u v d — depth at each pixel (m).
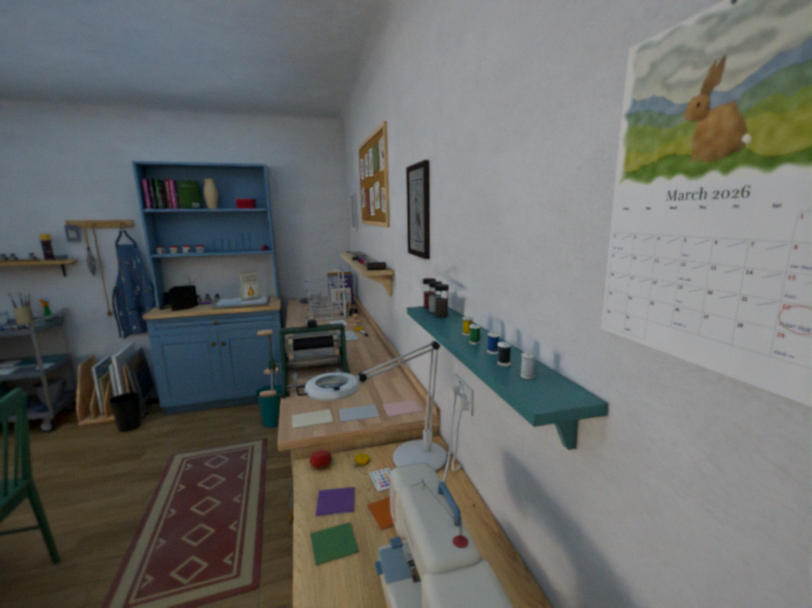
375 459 1.456
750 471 0.488
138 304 3.512
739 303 0.479
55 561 1.992
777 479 0.461
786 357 0.438
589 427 0.754
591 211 0.706
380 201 2.336
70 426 3.269
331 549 1.070
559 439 0.847
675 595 0.605
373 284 2.833
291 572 1.905
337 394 1.205
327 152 3.683
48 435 3.145
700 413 0.541
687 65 0.520
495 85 0.994
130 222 3.384
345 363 2.018
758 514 0.484
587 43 0.689
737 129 0.468
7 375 3.022
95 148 3.237
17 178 3.154
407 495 0.848
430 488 0.864
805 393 0.425
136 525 2.217
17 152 3.122
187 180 3.333
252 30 1.895
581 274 0.742
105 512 2.321
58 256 3.221
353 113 3.103
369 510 1.208
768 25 0.435
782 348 0.441
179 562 1.970
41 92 2.861
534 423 0.666
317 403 1.734
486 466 1.213
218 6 1.680
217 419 3.319
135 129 3.278
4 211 3.175
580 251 0.740
